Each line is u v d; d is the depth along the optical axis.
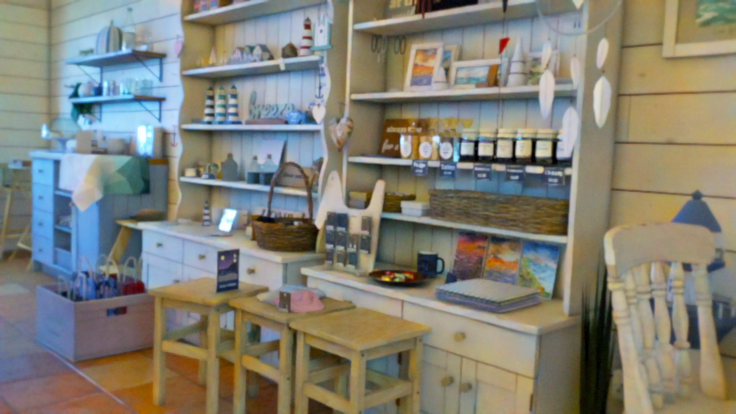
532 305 2.146
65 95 5.645
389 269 2.694
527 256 2.334
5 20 5.606
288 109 3.247
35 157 4.852
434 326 2.178
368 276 2.521
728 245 1.890
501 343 1.987
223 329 2.711
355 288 2.452
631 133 2.087
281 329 2.209
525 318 1.968
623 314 1.399
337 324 2.114
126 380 2.790
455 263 2.549
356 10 2.694
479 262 2.472
